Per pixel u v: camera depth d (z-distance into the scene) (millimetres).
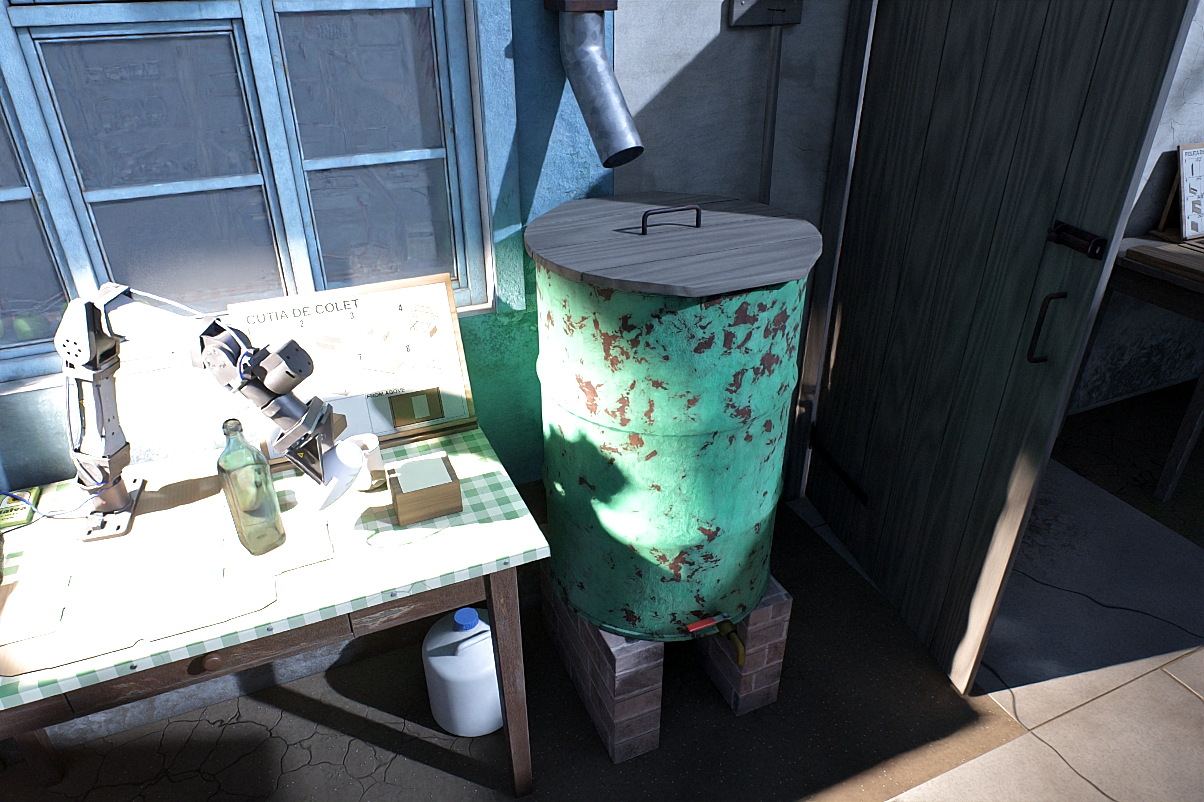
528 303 1852
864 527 2391
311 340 1611
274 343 1586
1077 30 1425
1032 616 2263
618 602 1695
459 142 1676
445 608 1450
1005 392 1725
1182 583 2376
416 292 1680
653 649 1716
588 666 1890
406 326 1679
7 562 1368
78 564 1358
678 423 1443
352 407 1653
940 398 1953
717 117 1993
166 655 1200
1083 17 1409
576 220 1606
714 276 1319
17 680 1141
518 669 1588
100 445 1379
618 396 1445
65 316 1234
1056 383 1578
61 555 1379
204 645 1219
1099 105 1400
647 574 1633
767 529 1724
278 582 1323
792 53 1996
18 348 1531
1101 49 1381
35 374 1549
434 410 1717
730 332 1372
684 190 2050
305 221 1638
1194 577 2399
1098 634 2200
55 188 1422
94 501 1448
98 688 1237
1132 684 2046
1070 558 2481
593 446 1531
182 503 1511
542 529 2062
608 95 1523
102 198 1476
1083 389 3218
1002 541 1791
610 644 1714
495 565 1381
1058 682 2055
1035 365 1628
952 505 1956
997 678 2069
